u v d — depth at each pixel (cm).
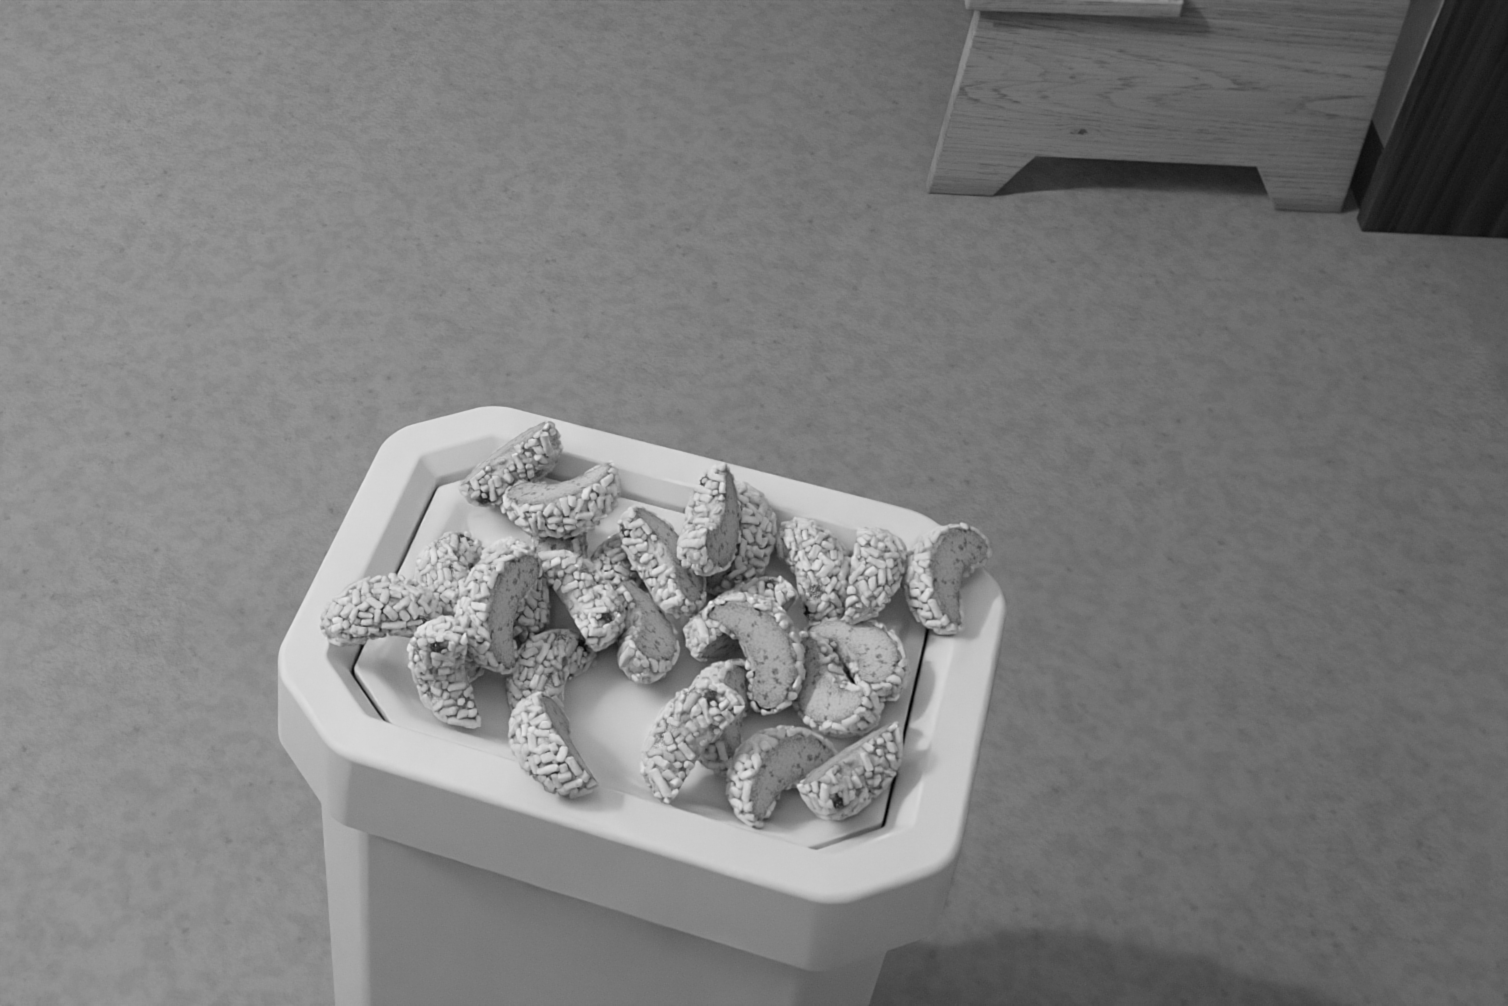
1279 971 142.7
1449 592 166.1
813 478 175.2
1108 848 149.6
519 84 214.3
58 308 190.8
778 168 204.3
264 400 182.2
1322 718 157.5
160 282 193.2
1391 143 191.1
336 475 175.9
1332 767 154.4
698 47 218.6
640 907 100.0
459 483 114.7
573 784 97.4
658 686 106.0
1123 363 184.7
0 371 185.0
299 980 142.7
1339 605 165.2
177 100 212.7
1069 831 150.7
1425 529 170.8
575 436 115.3
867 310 189.8
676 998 107.8
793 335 187.6
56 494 174.5
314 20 222.5
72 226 198.9
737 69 215.8
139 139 208.3
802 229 197.9
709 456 177.1
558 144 207.2
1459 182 192.2
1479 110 186.8
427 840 102.7
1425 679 160.0
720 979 105.1
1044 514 172.2
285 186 202.9
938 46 218.4
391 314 189.9
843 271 193.6
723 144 207.1
